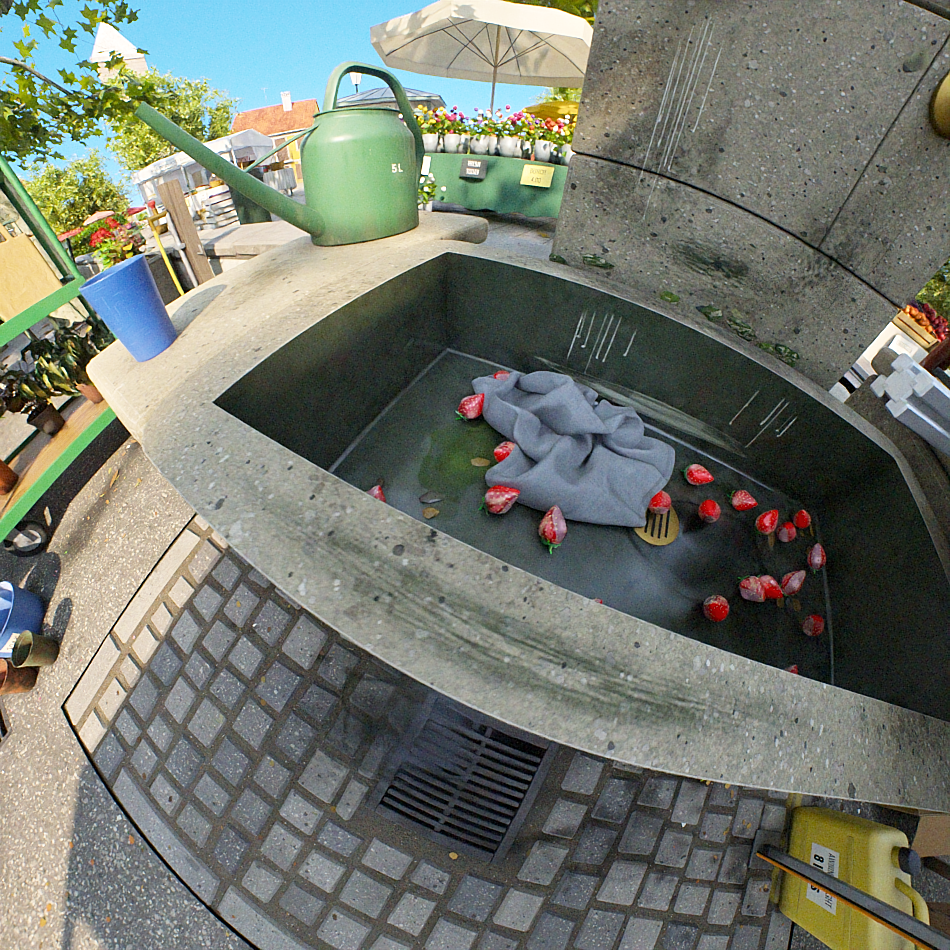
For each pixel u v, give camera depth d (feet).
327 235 1.255
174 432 0.550
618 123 0.713
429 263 1.203
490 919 0.930
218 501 0.469
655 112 0.624
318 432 1.066
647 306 1.104
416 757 1.642
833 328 0.823
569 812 1.424
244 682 1.738
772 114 0.440
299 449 1.004
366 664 1.987
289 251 1.307
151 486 2.538
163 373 0.676
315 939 0.708
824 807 1.060
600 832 1.316
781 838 1.053
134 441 2.849
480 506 1.182
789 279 0.819
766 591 0.942
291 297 0.941
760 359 1.016
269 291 0.981
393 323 1.195
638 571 1.068
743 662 0.372
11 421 2.808
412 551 0.460
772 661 0.845
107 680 1.385
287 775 1.394
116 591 1.830
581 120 0.755
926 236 0.375
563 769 1.633
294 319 0.839
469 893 1.042
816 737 0.275
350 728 1.689
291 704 1.724
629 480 1.209
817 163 0.468
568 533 1.143
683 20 0.344
